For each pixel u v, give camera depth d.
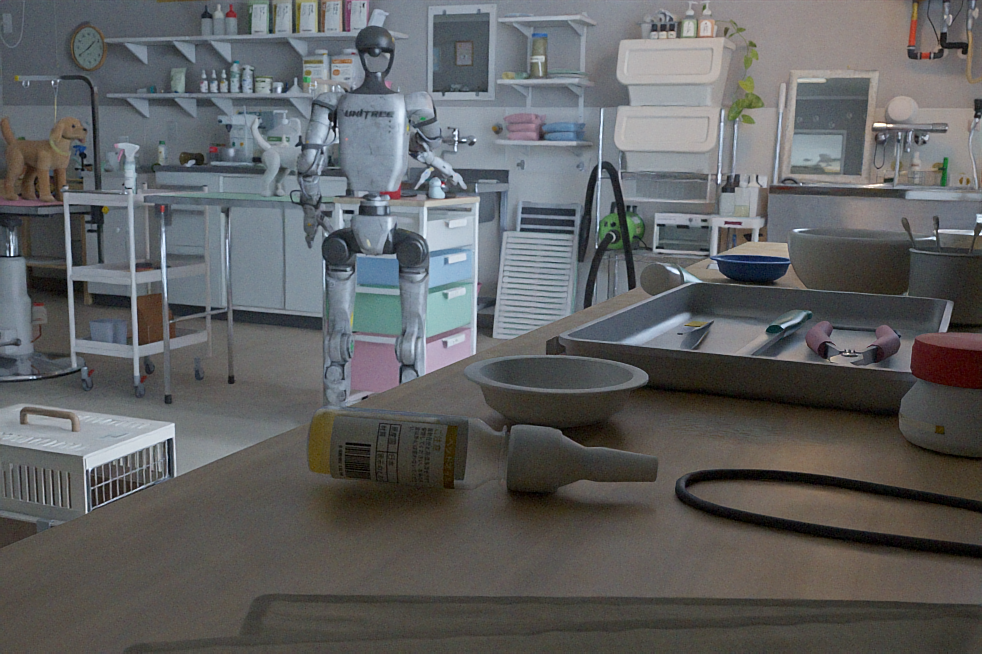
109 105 6.656
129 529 0.312
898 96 4.881
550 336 0.655
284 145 5.623
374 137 3.127
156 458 2.443
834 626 0.251
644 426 0.442
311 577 0.280
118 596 0.265
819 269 0.797
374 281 3.579
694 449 0.409
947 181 4.854
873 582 0.284
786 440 0.425
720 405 0.482
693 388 0.503
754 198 4.647
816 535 0.318
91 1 6.591
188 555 0.293
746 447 0.413
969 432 0.400
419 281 3.259
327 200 3.729
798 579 0.285
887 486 0.357
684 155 4.909
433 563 0.291
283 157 3.837
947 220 4.341
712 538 0.314
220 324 5.816
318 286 5.616
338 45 5.967
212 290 5.882
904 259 0.775
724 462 0.392
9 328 4.459
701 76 4.787
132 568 0.283
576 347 0.518
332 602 0.262
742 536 0.316
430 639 0.241
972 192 4.285
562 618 0.255
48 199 4.301
